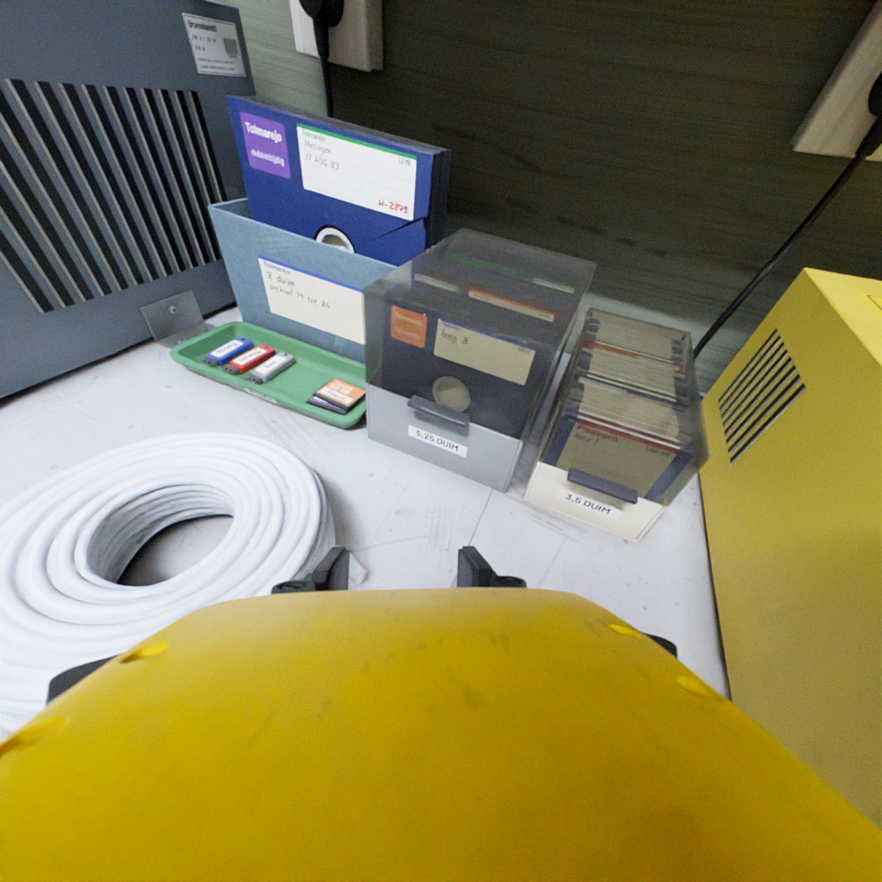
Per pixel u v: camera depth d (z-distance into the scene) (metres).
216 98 0.420
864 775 0.168
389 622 0.070
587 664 0.058
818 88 0.348
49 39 0.308
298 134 0.367
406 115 0.460
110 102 0.346
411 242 0.383
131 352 0.423
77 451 0.325
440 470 0.359
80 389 0.374
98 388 0.378
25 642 0.182
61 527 0.222
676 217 0.425
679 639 0.276
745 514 0.295
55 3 0.307
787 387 0.306
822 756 0.185
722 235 0.421
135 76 0.357
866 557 0.196
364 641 0.062
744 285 0.440
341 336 0.428
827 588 0.209
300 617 0.074
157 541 0.278
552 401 0.462
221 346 0.432
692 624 0.285
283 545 0.225
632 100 0.387
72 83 0.324
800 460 0.262
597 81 0.388
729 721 0.051
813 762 0.188
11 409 0.347
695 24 0.350
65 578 0.203
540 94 0.407
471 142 0.451
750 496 0.298
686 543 0.336
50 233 0.337
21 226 0.322
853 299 0.306
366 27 0.397
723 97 0.367
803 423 0.273
